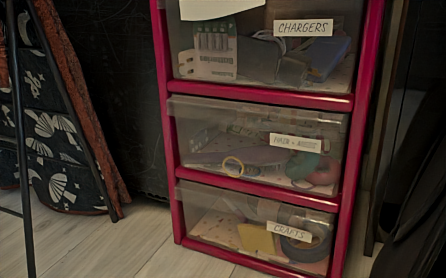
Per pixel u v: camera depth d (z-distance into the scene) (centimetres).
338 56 61.9
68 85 70.9
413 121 63.0
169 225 89.7
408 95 61.8
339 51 62.6
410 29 57.9
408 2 56.6
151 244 83.2
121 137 86.6
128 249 81.8
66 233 87.7
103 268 76.4
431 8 55.6
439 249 46.6
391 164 67.7
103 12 74.6
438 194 46.1
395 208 76.9
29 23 64.5
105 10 74.2
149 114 79.9
